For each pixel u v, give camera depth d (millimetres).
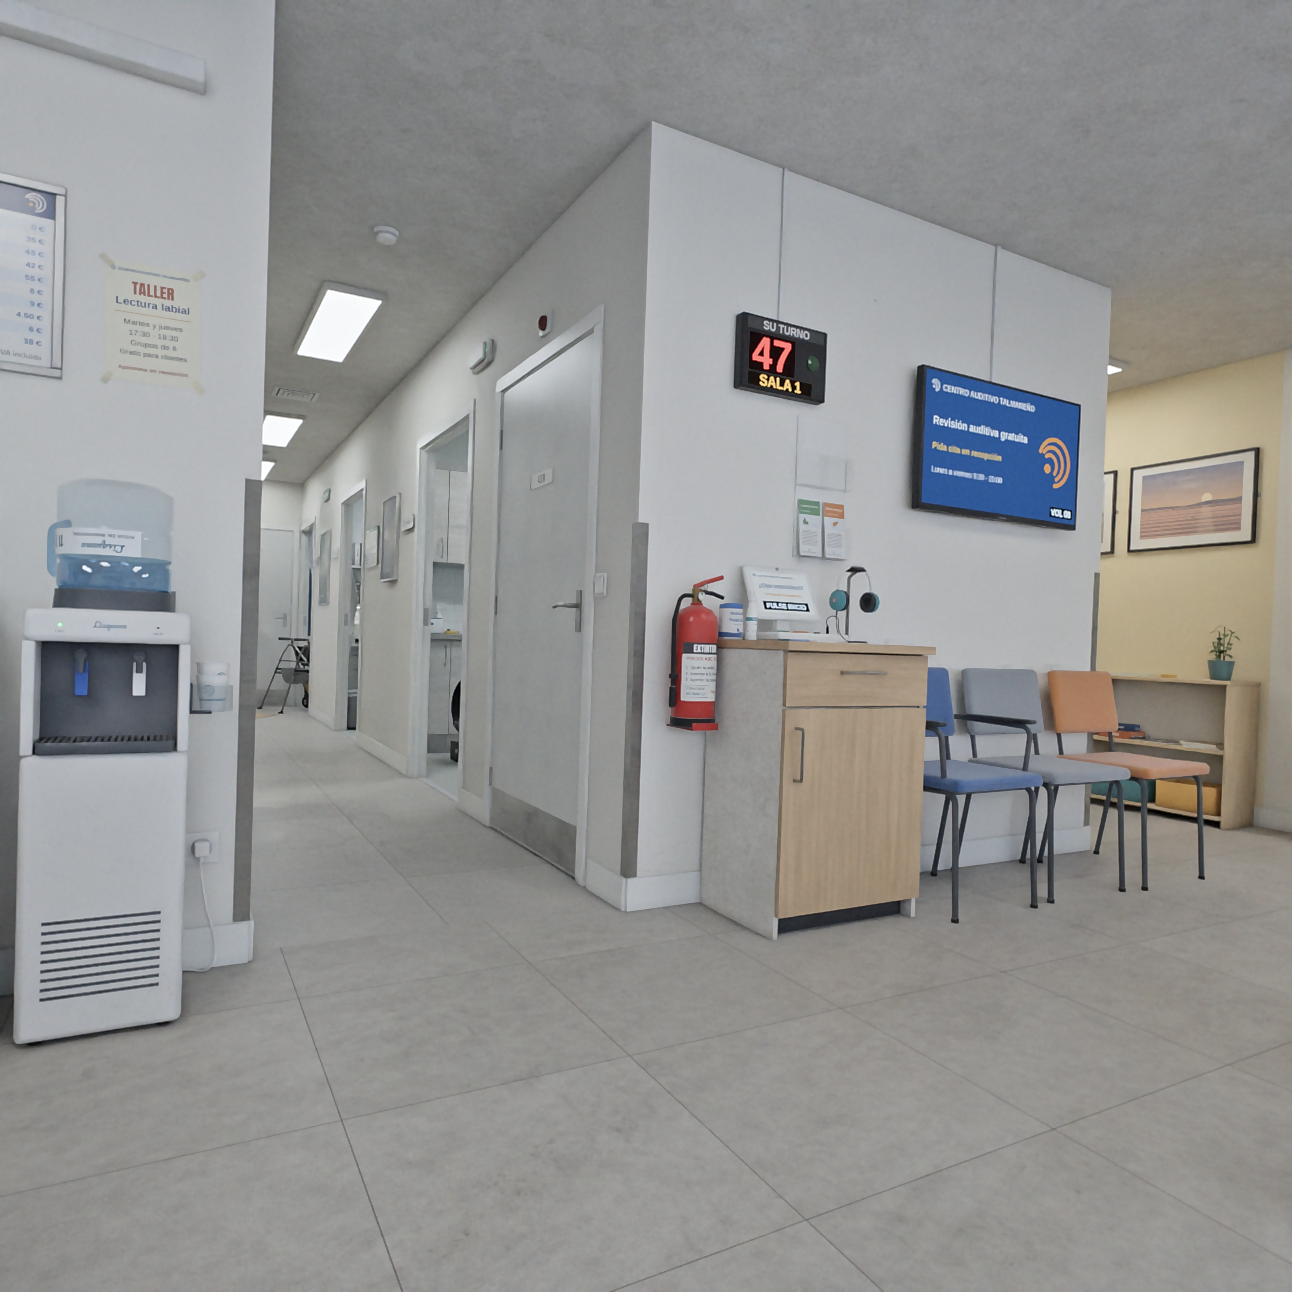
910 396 3475
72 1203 1355
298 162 3213
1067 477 3822
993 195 3274
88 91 2133
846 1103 1734
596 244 3242
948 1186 1476
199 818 2298
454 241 3813
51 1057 1806
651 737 2950
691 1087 1775
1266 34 2387
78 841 1862
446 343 4994
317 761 6023
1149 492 5402
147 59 2139
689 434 2986
